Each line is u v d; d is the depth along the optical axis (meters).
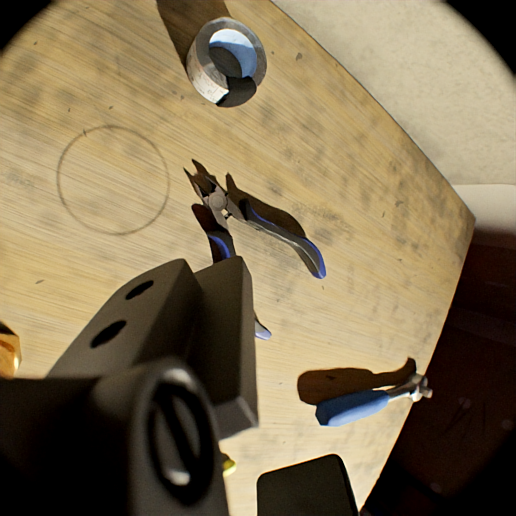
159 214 0.181
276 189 0.219
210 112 0.186
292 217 0.230
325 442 0.297
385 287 0.301
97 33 0.147
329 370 0.279
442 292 0.365
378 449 0.355
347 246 0.265
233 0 0.180
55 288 0.159
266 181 0.214
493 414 1.019
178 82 0.174
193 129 0.183
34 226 0.149
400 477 1.172
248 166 0.205
